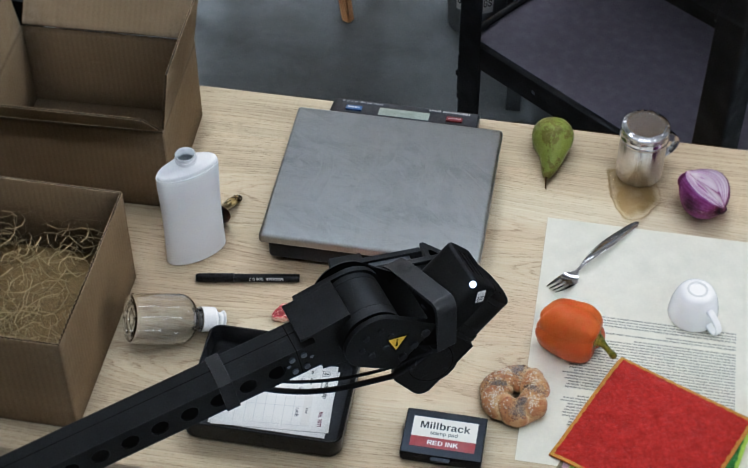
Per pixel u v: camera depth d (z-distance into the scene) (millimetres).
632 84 2712
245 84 3738
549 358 1983
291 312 1303
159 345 1996
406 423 1890
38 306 1899
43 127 2090
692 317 1997
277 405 1923
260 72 3769
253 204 2175
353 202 2093
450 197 2101
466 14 2743
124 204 2174
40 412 1888
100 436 1263
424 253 1491
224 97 2334
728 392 1946
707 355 1987
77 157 2122
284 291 2062
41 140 2109
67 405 1868
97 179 2148
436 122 2239
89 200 1980
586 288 2067
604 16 2844
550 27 2821
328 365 1322
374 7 3949
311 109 2225
